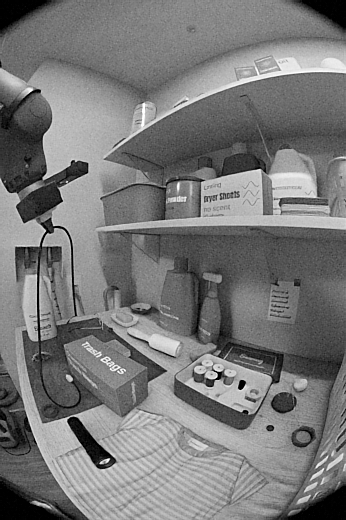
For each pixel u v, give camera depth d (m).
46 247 0.682
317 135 0.356
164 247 0.862
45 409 0.203
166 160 0.766
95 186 0.838
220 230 0.447
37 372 0.306
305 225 0.228
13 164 0.185
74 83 0.568
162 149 0.656
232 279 0.625
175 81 0.764
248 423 0.208
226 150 0.607
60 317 0.701
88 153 0.771
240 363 0.433
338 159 0.176
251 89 0.268
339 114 0.213
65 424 0.188
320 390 0.254
